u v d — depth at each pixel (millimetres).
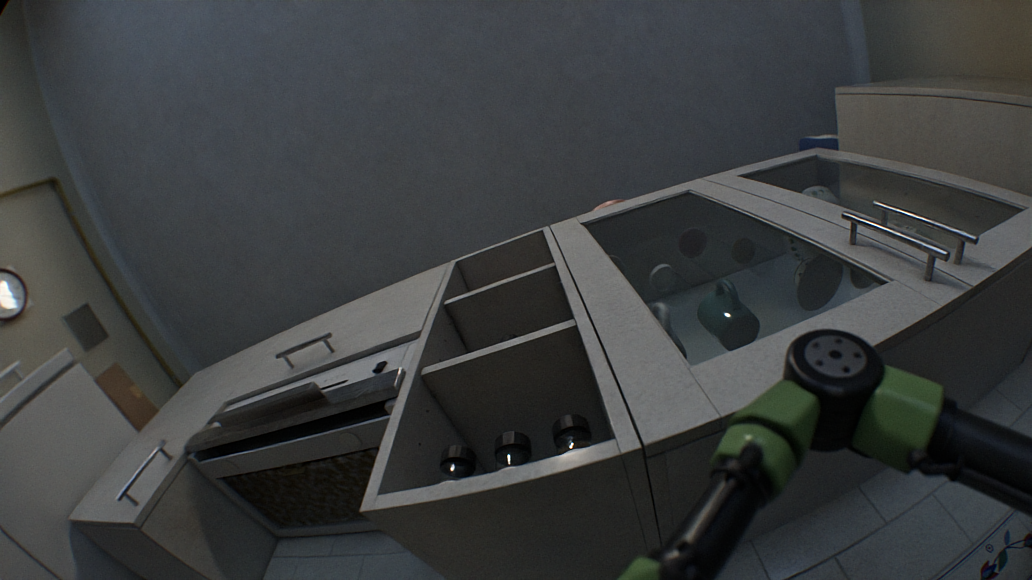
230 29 950
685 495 316
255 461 521
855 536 336
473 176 1385
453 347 690
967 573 202
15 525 267
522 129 1308
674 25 1119
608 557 373
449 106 1243
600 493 298
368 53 1106
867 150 711
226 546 524
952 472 103
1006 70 474
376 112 1223
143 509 388
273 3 938
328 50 1076
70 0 582
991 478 86
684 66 1202
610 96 1260
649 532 349
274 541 650
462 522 309
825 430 172
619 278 529
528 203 1455
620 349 387
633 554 376
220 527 532
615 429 295
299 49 1054
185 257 1398
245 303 1558
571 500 300
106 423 648
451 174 1373
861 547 319
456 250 1530
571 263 639
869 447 149
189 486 504
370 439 496
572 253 680
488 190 1417
